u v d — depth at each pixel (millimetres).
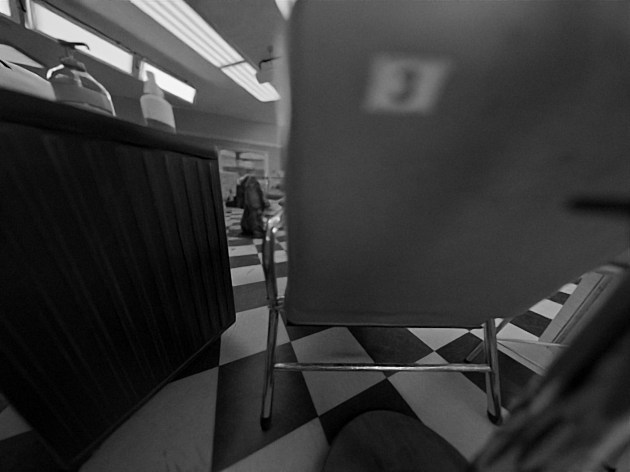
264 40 2375
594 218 198
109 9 2030
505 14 106
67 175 244
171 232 388
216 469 345
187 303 457
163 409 433
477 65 119
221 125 5072
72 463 306
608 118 138
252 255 1410
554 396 130
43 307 245
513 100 131
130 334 348
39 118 215
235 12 2006
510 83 125
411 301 303
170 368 442
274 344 424
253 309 795
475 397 485
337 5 104
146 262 354
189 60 2821
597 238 216
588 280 570
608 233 211
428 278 263
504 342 671
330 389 491
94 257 284
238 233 1948
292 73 126
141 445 373
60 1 1961
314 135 146
